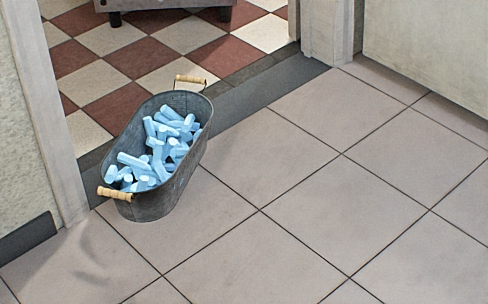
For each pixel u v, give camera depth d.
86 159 1.871
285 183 1.751
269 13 2.436
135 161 1.716
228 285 1.510
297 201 1.699
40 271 1.567
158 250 1.601
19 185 1.525
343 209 1.667
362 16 2.127
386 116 1.938
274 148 1.859
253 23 2.383
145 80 2.150
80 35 2.403
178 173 1.669
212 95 2.064
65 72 2.220
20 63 1.357
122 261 1.581
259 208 1.688
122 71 2.199
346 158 1.810
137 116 1.825
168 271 1.552
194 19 2.431
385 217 1.637
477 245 1.545
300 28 2.252
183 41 2.318
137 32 2.387
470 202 1.654
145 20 2.451
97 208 1.721
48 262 1.588
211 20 2.417
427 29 1.832
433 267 1.506
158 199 1.629
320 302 1.457
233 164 1.819
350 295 1.465
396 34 1.935
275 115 1.970
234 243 1.605
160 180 1.705
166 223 1.668
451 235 1.576
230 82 2.111
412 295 1.451
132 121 1.802
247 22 2.390
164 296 1.495
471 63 1.763
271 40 2.287
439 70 1.869
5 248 1.560
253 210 1.684
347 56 2.149
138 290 1.512
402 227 1.608
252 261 1.560
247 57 2.215
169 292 1.503
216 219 1.668
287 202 1.698
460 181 1.714
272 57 2.206
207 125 1.786
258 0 2.514
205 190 1.749
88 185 1.789
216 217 1.674
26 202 1.562
